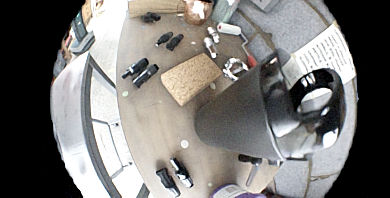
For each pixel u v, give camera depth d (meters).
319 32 0.092
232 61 0.250
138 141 0.131
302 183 0.184
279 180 0.314
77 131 0.072
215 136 0.087
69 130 0.057
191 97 0.172
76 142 0.063
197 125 0.134
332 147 0.098
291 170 0.256
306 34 0.135
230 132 0.063
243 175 0.171
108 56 0.890
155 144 0.140
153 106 0.159
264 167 0.196
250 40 0.321
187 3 0.198
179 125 0.165
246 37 0.331
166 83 0.154
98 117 0.677
